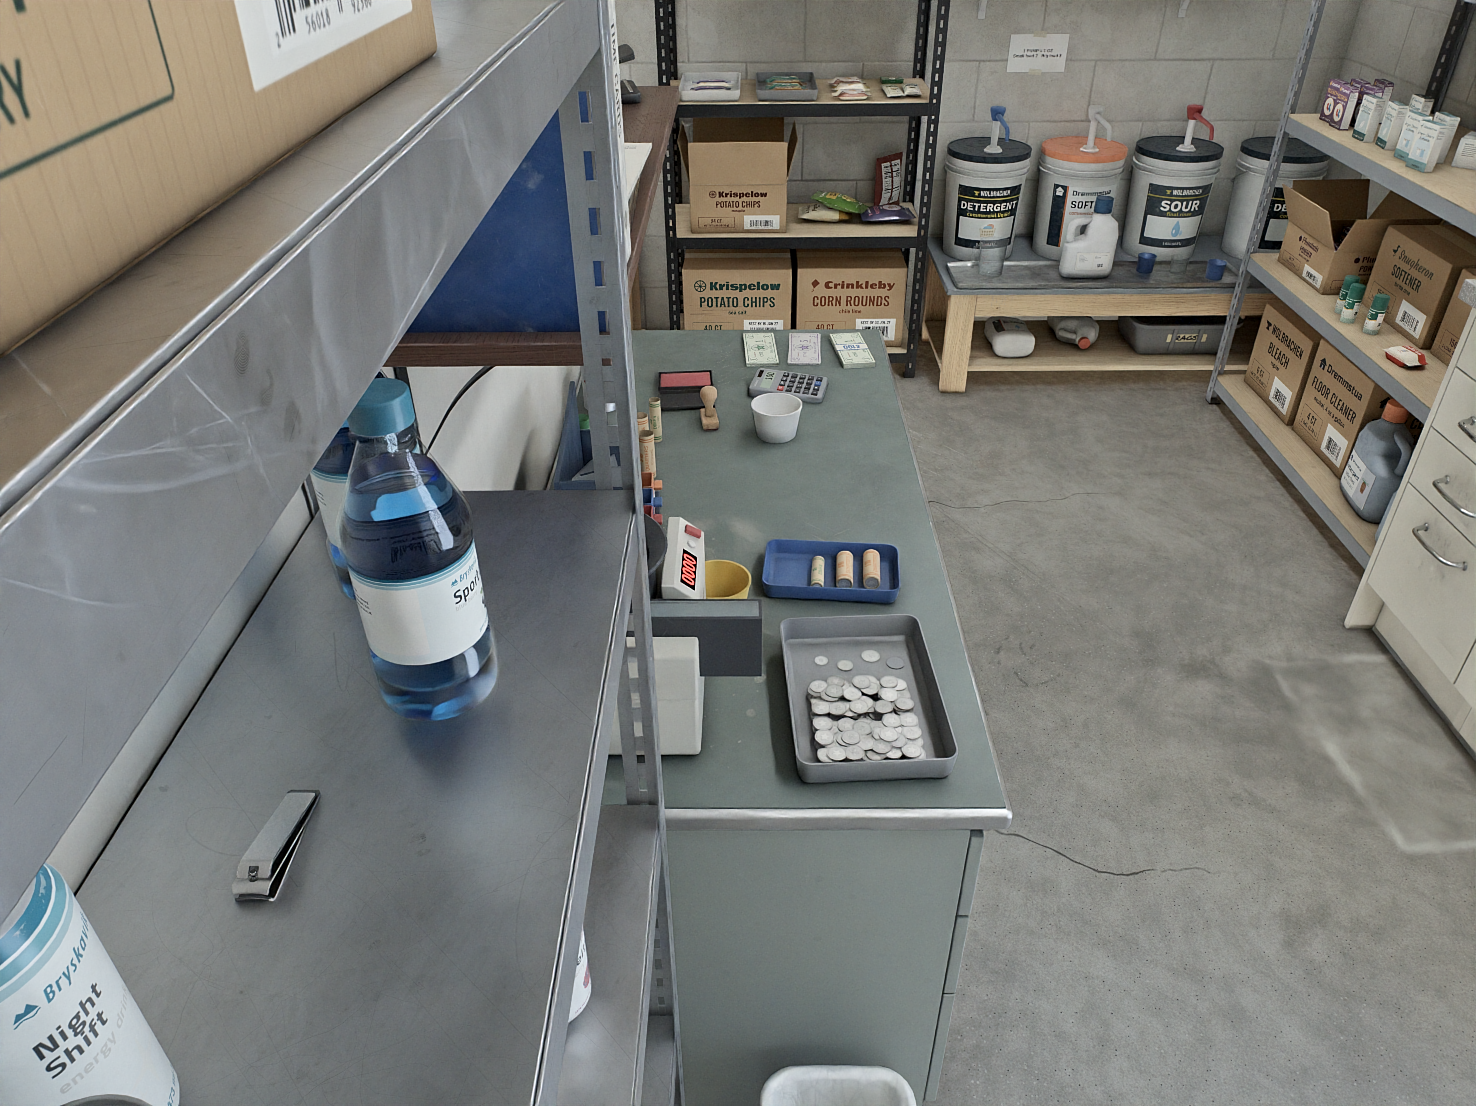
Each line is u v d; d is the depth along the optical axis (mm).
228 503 180
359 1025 471
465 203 332
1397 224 2935
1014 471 3301
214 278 190
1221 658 2551
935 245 3890
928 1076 1518
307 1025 472
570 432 1533
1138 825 2125
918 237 3574
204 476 172
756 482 1786
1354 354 2797
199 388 171
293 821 556
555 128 820
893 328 3818
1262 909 1958
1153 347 3787
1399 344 2797
